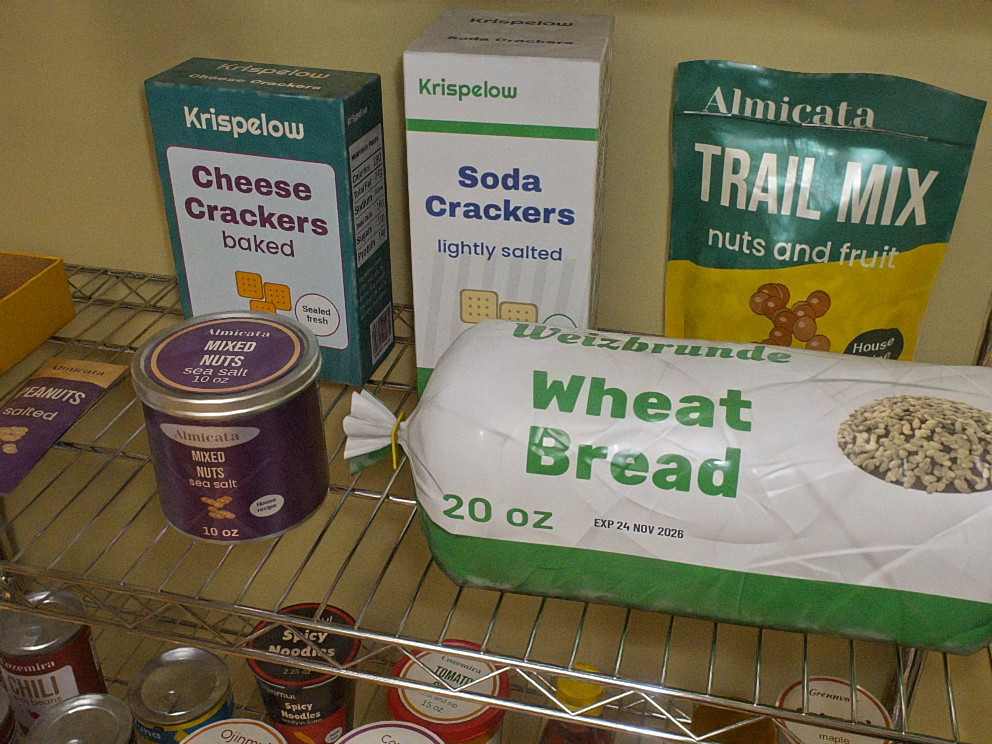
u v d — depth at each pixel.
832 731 0.840
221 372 0.561
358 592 1.026
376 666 1.073
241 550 1.037
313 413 0.585
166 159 0.683
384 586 1.013
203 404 0.537
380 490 0.954
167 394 0.541
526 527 0.509
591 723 0.523
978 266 0.720
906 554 0.475
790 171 0.623
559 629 0.985
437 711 0.835
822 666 0.929
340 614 0.908
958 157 0.595
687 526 0.490
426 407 0.519
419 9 0.726
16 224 0.905
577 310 0.648
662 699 0.997
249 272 0.708
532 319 0.656
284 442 0.568
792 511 0.476
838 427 0.477
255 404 0.544
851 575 0.487
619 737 1.038
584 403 0.496
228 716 0.938
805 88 0.608
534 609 0.980
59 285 0.788
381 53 0.749
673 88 0.711
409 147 0.612
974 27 0.647
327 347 0.719
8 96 0.843
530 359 0.515
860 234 0.620
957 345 0.752
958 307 0.738
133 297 0.913
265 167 0.663
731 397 0.491
